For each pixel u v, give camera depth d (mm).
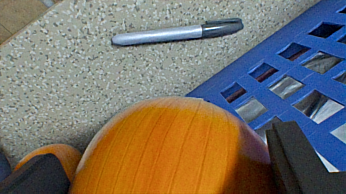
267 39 246
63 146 227
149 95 251
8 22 955
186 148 53
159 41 219
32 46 190
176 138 55
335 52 173
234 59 256
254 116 259
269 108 170
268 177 55
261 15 235
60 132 245
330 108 269
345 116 131
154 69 235
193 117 61
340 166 113
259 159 57
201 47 236
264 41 246
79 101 231
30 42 188
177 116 61
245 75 220
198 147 53
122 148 56
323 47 185
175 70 242
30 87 209
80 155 232
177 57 234
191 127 58
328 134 129
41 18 181
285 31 236
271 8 233
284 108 162
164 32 206
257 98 186
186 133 56
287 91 251
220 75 248
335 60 245
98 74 221
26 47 190
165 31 206
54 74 209
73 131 249
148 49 221
